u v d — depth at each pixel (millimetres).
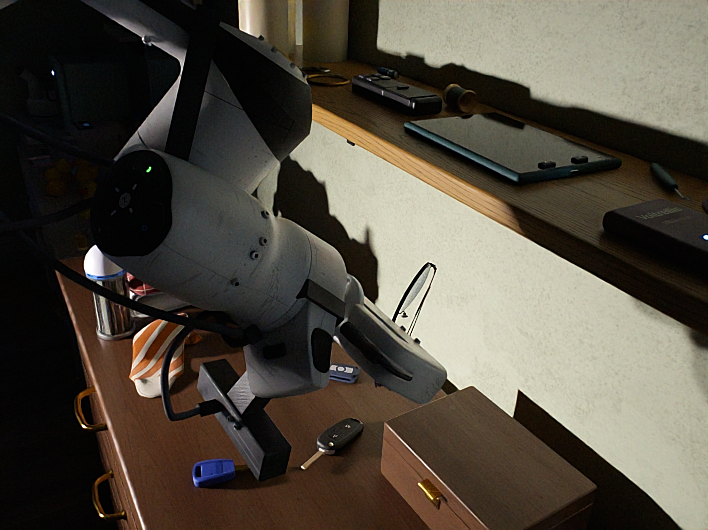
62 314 1607
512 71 780
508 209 526
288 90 458
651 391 698
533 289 824
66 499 1874
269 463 508
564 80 715
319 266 473
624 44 642
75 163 2025
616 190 562
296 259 457
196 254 394
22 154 2252
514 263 846
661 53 610
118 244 389
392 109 789
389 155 668
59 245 1645
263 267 429
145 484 819
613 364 735
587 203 532
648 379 698
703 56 577
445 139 649
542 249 796
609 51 658
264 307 454
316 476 840
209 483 815
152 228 381
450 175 586
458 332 989
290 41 1088
